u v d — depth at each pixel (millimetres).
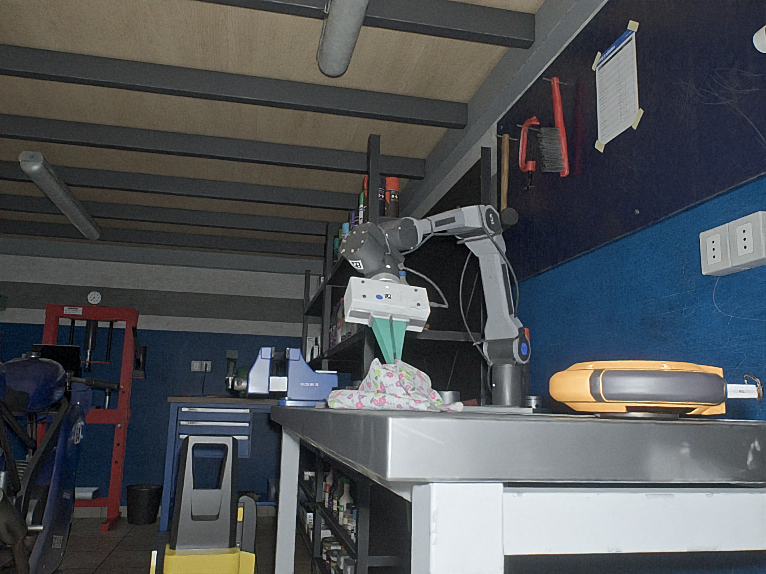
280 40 2125
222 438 1877
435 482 417
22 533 1980
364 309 1004
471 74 2306
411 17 1854
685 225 1312
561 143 1770
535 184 1983
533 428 416
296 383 1753
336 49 1823
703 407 478
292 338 5230
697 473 435
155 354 4991
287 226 4129
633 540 449
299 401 1718
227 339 5123
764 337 1094
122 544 3850
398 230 1098
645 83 1448
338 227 4199
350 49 1837
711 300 1224
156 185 3407
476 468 404
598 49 1662
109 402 4542
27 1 1954
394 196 2524
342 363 3587
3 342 4784
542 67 2017
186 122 2768
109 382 2849
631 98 1498
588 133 1685
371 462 435
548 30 1844
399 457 395
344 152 3019
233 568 1759
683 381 456
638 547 448
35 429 2910
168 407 4943
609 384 468
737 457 443
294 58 2233
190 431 4409
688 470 434
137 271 5071
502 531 421
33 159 2896
